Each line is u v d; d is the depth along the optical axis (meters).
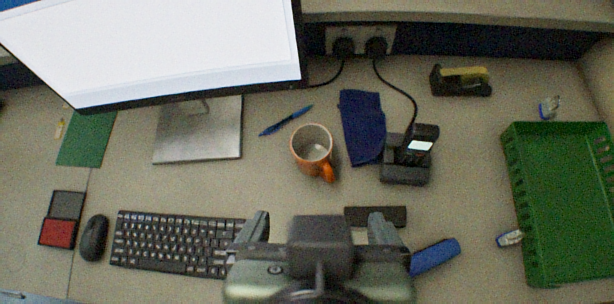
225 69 0.521
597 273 0.494
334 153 0.642
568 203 0.551
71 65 0.472
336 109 0.680
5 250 0.620
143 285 0.572
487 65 0.694
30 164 0.705
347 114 0.654
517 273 0.519
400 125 0.653
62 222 0.621
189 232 0.587
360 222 0.575
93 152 0.694
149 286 0.570
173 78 0.531
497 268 0.527
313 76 0.717
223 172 0.648
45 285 0.583
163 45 0.458
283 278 0.140
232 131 0.667
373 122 0.640
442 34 0.645
